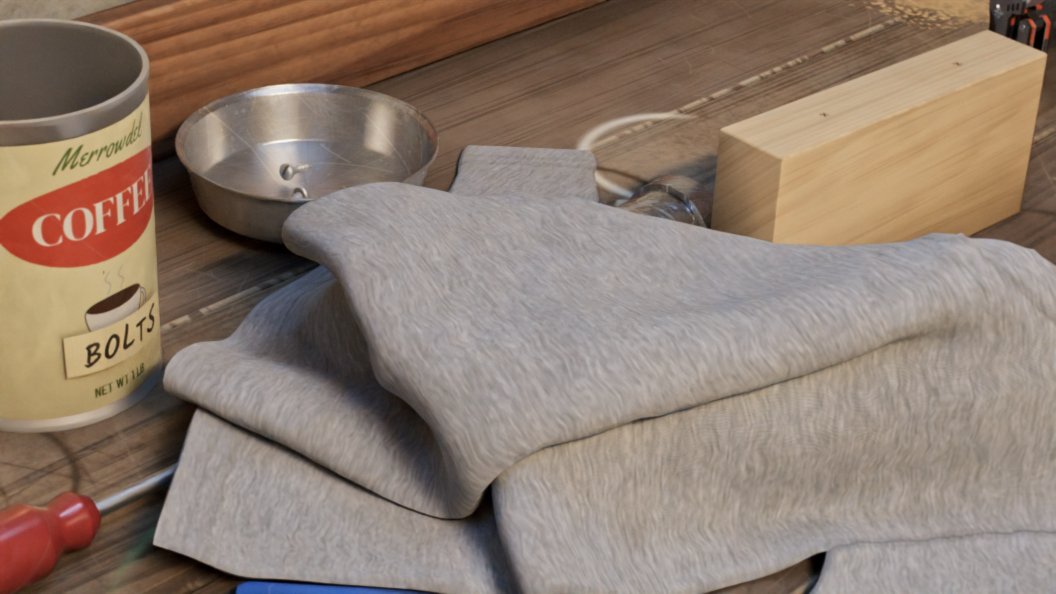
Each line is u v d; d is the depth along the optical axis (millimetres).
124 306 808
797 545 749
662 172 1043
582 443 735
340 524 754
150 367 839
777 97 1133
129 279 806
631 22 1224
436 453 772
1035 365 754
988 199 991
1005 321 748
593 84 1139
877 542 753
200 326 889
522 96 1121
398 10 1117
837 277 756
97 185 773
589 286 783
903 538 759
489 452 722
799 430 750
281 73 1070
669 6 1250
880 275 749
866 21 1242
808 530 758
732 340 732
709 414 744
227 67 1040
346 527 753
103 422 819
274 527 750
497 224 826
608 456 737
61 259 777
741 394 748
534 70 1154
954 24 1244
